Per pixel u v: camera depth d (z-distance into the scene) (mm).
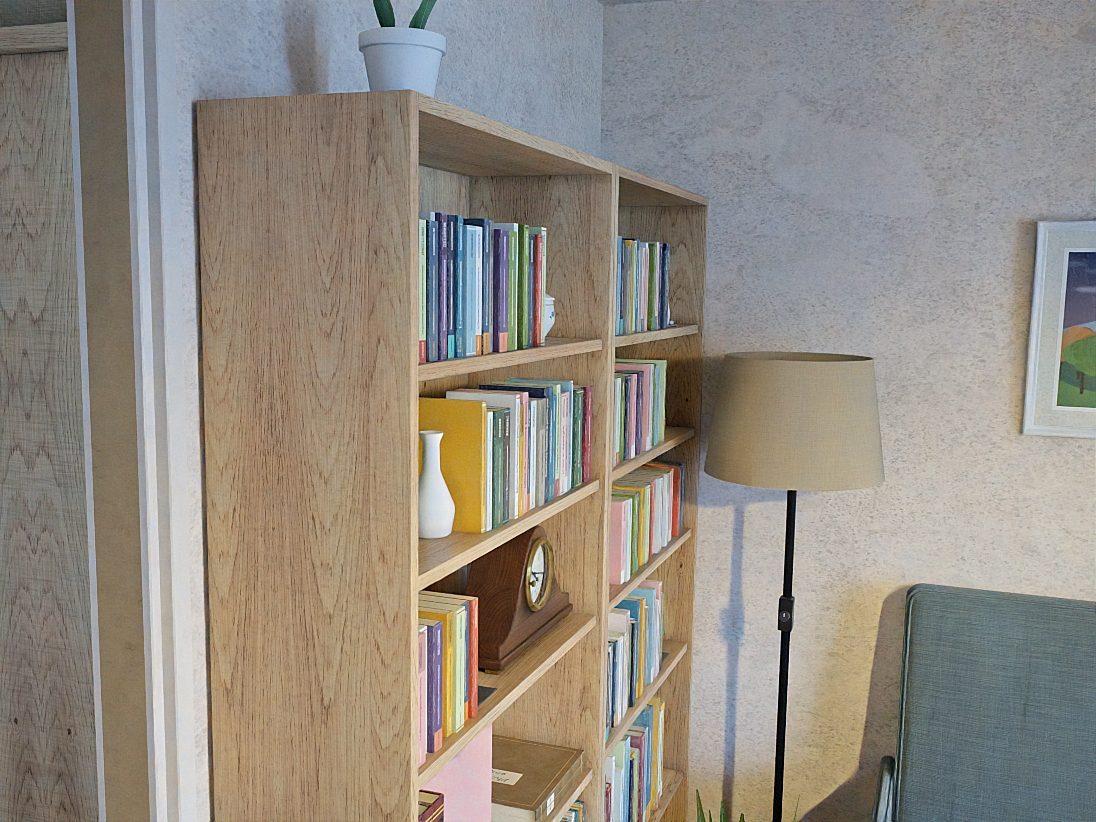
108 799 1365
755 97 2696
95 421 1302
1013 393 2566
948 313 2596
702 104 2744
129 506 1299
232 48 1405
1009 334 2555
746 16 2681
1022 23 2470
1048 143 2479
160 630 1323
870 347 2669
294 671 1377
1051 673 2466
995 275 2550
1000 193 2526
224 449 1376
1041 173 2491
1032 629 2492
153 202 1268
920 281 2610
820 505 2756
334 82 1636
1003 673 2499
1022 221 2517
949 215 2571
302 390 1325
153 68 1247
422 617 1491
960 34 2517
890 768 2664
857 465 2372
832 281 2682
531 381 1906
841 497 2735
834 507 2744
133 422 1282
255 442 1358
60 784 1535
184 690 1357
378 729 1343
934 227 2585
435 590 2022
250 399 1353
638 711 2410
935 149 2565
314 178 1285
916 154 2581
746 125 2712
